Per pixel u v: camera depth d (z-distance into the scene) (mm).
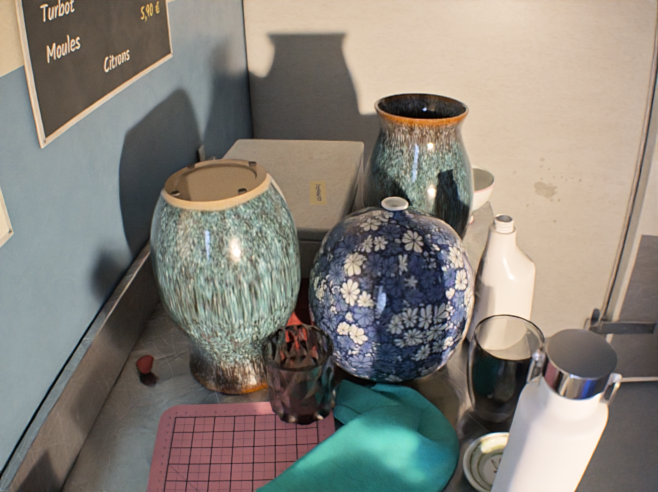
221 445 655
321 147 1096
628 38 1290
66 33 596
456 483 597
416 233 647
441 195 846
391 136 846
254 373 730
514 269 712
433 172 835
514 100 1439
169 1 917
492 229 705
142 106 856
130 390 739
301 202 898
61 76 599
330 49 1431
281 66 1470
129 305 799
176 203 610
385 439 624
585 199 1562
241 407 708
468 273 667
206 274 614
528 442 398
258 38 1434
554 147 1493
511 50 1367
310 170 1003
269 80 1495
